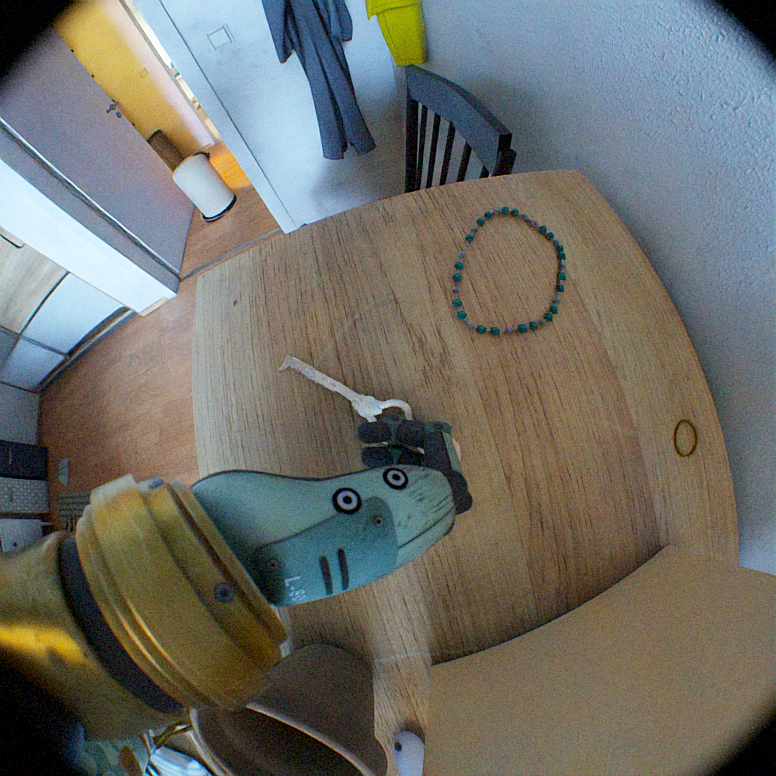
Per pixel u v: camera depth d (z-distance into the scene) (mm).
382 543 76
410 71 365
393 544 78
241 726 90
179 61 392
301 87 676
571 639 116
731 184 88
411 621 162
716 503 140
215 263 1461
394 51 396
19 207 421
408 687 146
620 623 105
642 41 72
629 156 172
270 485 69
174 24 263
